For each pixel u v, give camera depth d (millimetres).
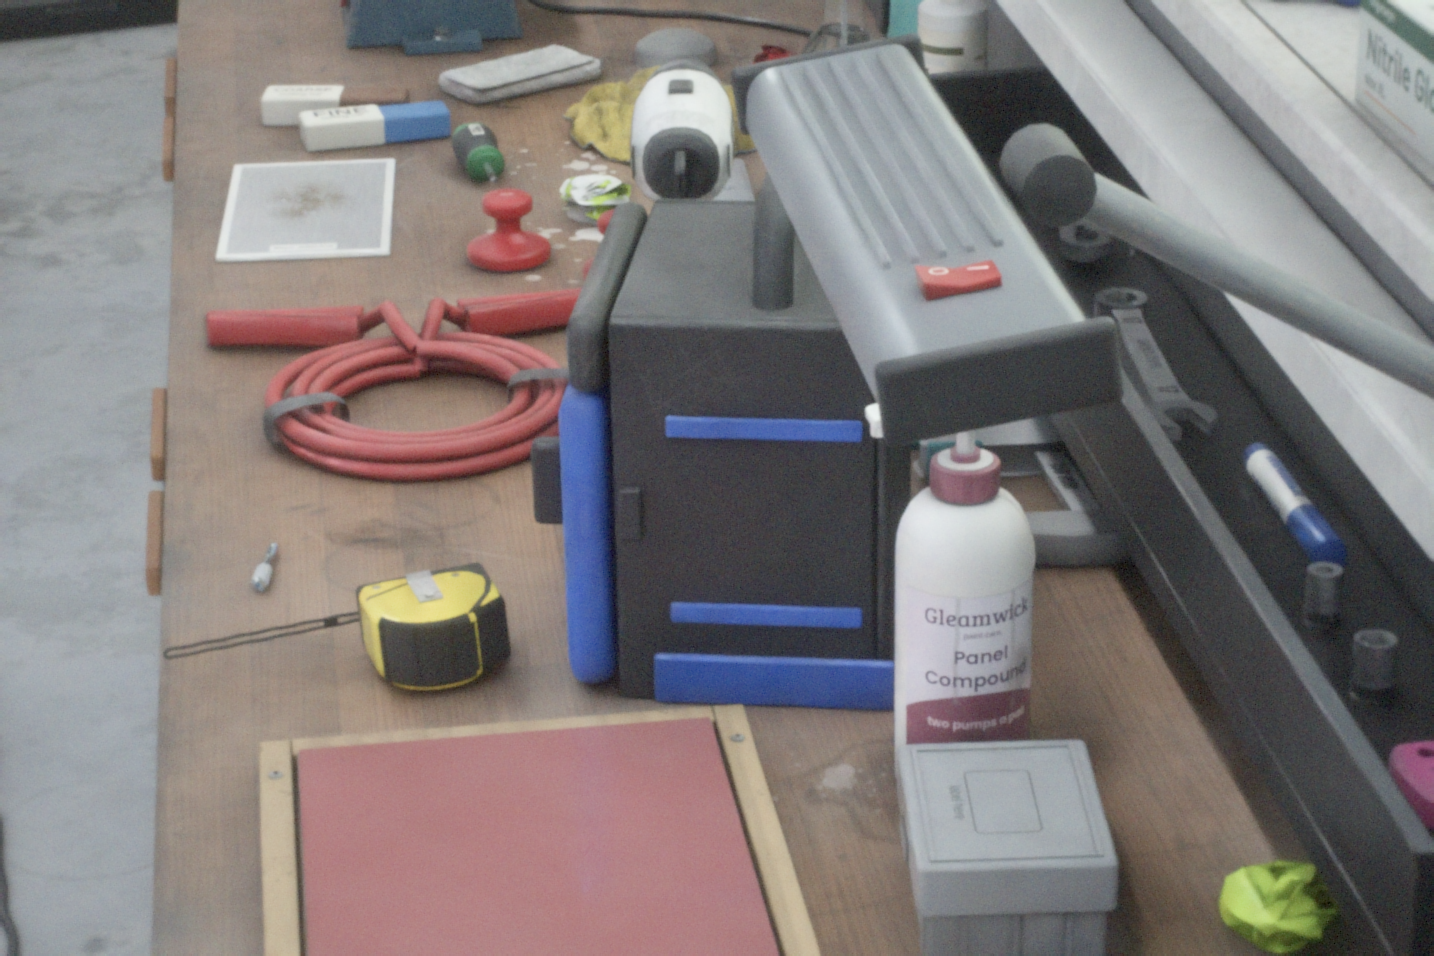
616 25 3108
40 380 4884
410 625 1877
